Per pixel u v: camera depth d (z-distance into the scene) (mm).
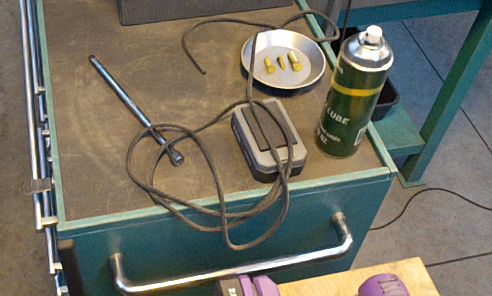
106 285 916
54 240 1091
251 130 850
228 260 942
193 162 867
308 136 904
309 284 806
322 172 862
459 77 1678
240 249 857
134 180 836
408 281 813
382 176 853
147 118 901
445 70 2420
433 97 2322
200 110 931
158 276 931
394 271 822
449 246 1905
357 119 813
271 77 963
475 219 1972
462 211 1991
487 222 1966
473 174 2090
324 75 988
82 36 1033
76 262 826
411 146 1885
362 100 784
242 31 1053
